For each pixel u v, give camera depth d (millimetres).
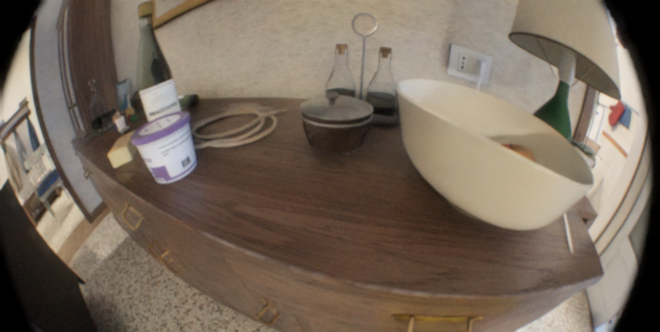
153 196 212
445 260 148
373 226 184
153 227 321
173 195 215
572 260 97
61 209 1048
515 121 212
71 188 808
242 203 209
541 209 83
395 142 321
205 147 315
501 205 104
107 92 659
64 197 1229
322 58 461
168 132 198
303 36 436
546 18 81
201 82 596
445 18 309
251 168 262
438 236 169
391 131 357
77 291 413
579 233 120
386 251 161
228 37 477
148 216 287
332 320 278
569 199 65
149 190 221
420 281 135
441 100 265
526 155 141
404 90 219
